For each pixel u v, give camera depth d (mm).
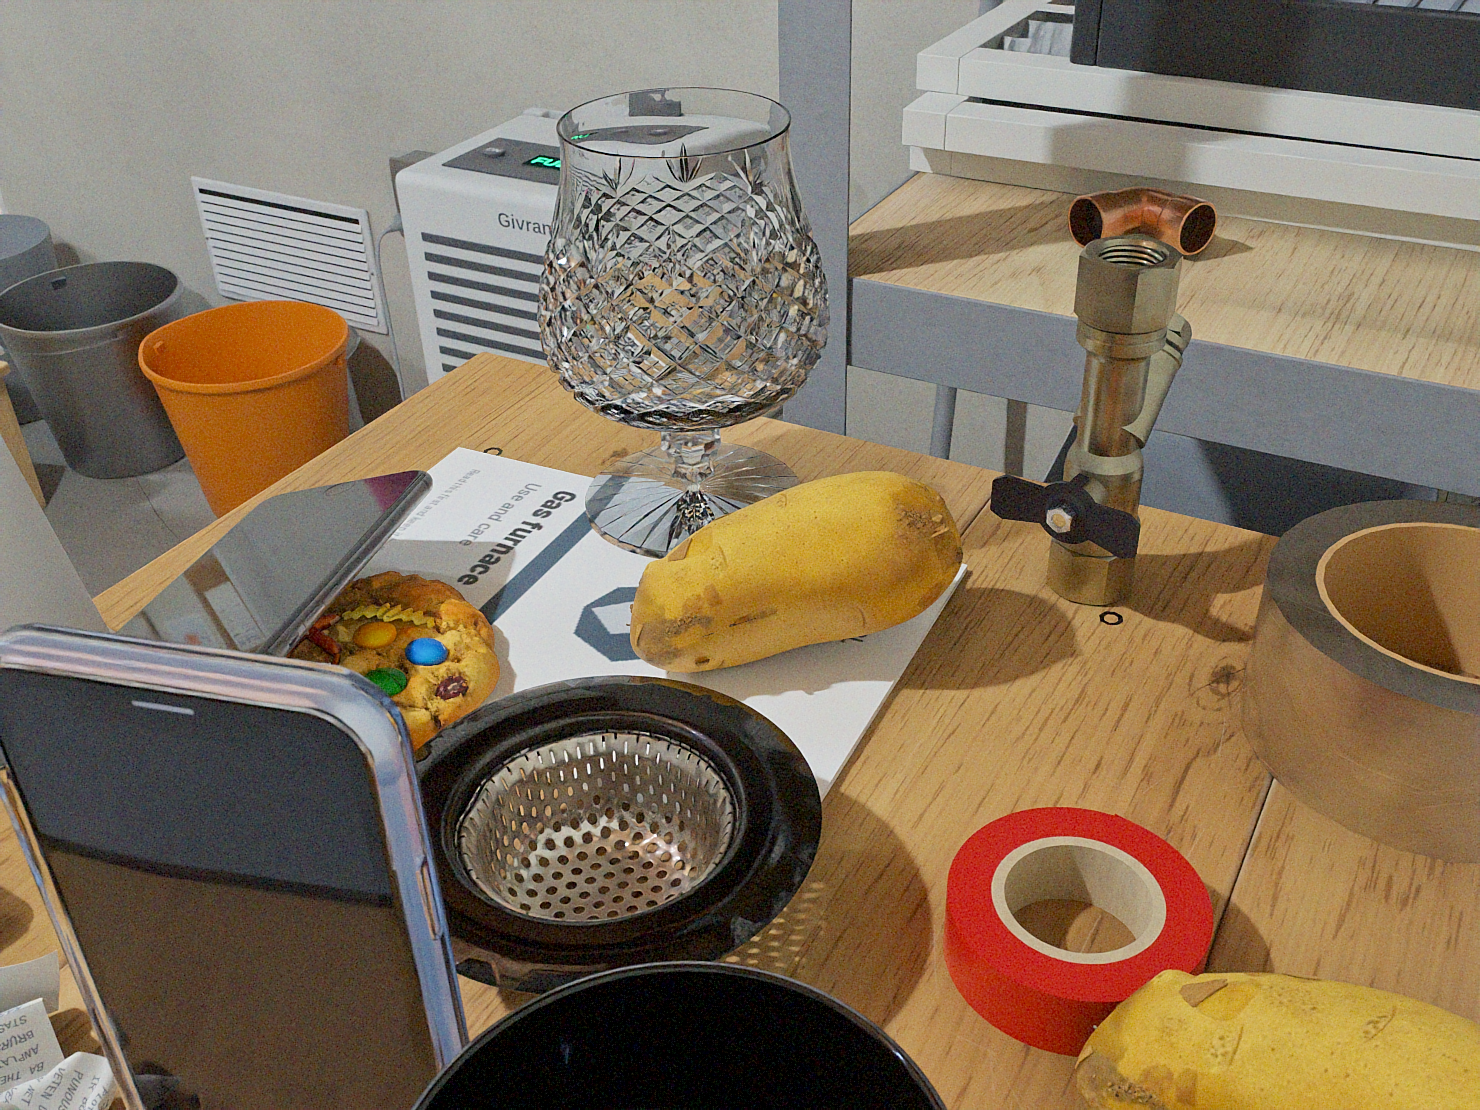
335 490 493
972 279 656
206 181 2280
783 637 433
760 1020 262
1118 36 720
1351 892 371
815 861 384
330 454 577
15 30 2332
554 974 312
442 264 1705
